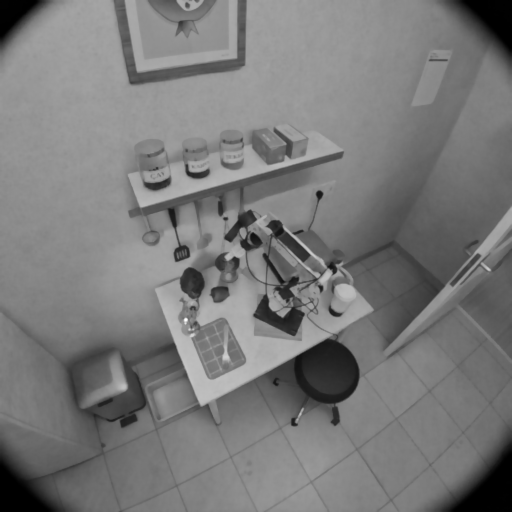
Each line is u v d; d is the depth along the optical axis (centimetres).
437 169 201.6
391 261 255.4
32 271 101.7
